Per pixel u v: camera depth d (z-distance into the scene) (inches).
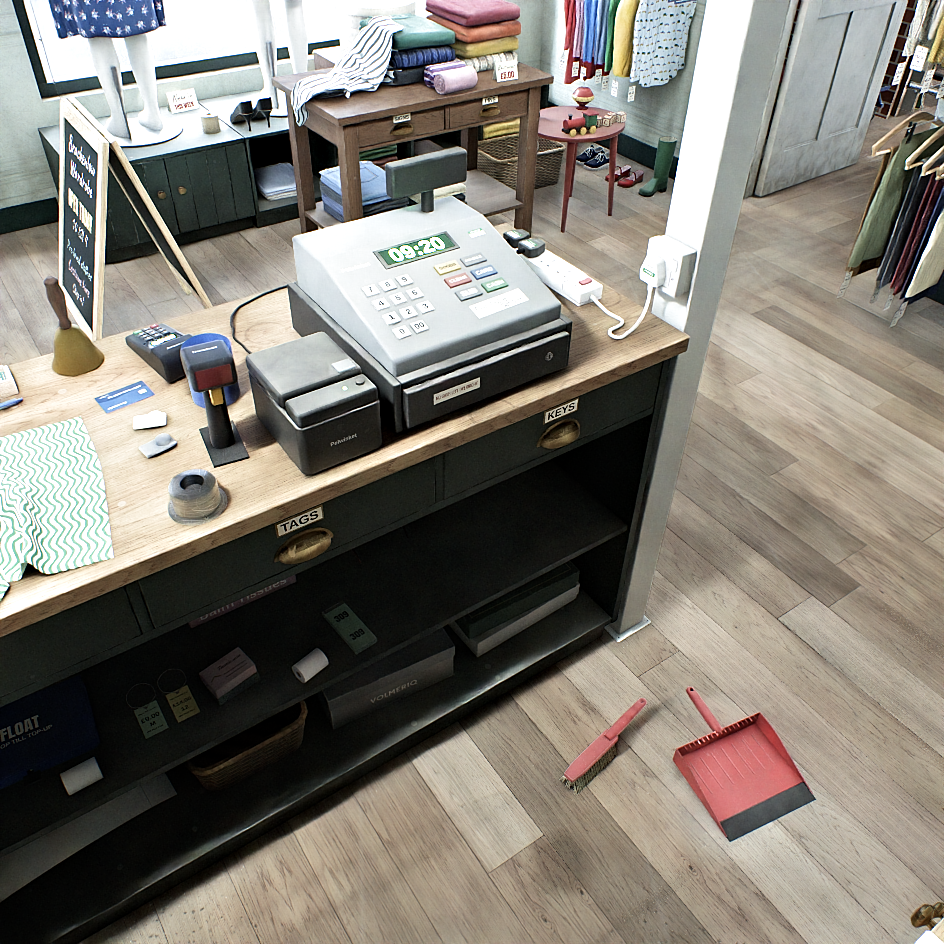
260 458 51.66
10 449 51.85
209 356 46.59
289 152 178.48
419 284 55.16
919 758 77.97
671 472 75.19
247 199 155.63
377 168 142.82
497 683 78.47
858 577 95.06
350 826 72.27
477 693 77.61
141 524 47.15
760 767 76.87
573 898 67.99
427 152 180.04
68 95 153.14
